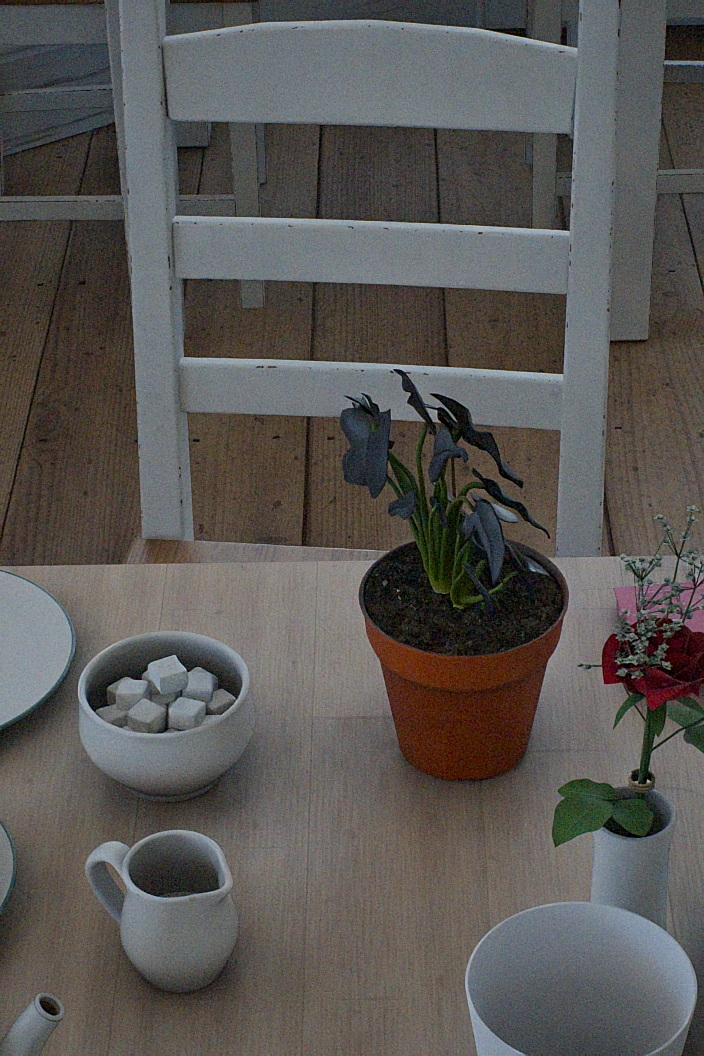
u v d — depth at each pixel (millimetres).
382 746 1215
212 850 1065
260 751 1215
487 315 3095
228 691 1212
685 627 963
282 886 1131
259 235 1784
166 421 1853
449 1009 1062
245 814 1175
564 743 1214
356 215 3341
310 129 3581
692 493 2739
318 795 1185
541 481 2767
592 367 1785
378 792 1186
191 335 3072
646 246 2941
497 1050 890
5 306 3148
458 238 1764
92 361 3023
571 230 1739
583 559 1348
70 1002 1071
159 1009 1067
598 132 1702
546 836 1156
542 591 1170
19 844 1160
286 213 3352
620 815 961
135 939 1056
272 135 3566
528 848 1149
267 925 1109
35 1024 951
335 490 2763
